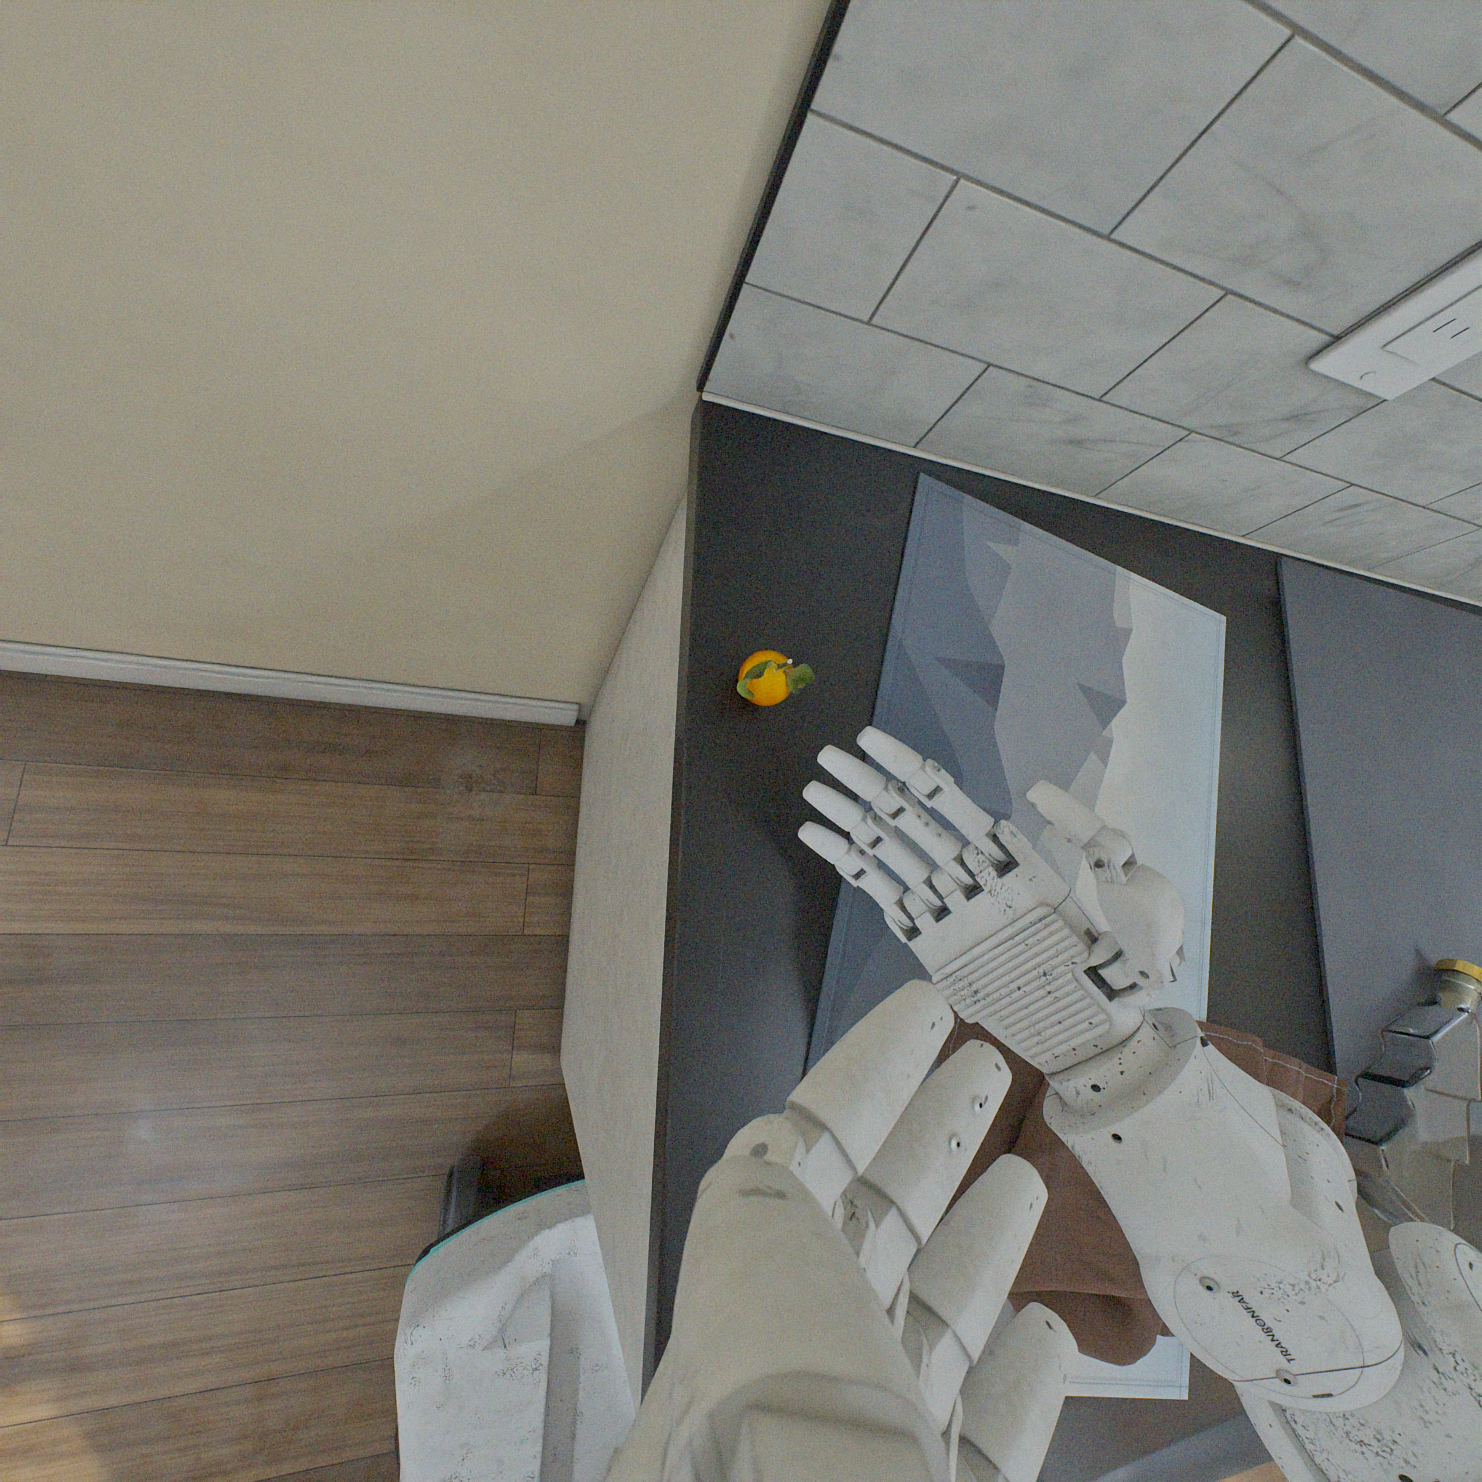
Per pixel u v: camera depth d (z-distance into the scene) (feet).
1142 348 1.155
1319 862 1.635
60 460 1.612
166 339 1.231
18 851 3.145
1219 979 1.480
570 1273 2.740
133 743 3.360
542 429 1.448
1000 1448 0.322
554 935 3.857
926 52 0.754
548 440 1.484
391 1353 3.287
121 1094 3.119
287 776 3.555
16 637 2.908
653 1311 1.023
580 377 1.294
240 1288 3.142
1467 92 0.776
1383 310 1.066
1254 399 1.265
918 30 0.735
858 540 1.360
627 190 0.939
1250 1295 0.778
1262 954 1.536
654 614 1.925
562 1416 2.647
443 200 0.961
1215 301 1.065
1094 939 0.925
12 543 2.043
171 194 0.964
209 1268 3.118
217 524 1.893
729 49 0.777
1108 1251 1.173
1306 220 0.928
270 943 3.406
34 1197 2.965
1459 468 1.449
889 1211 0.320
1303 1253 0.747
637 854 1.839
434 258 1.052
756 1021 1.124
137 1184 3.085
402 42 0.779
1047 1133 1.184
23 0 0.751
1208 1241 0.793
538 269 1.066
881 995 1.198
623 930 1.958
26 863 3.147
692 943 1.111
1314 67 0.757
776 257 1.006
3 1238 2.912
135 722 3.377
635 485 1.645
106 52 0.797
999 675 1.410
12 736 3.209
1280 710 1.701
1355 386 1.201
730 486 1.283
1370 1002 1.610
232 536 1.959
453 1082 3.568
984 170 0.876
